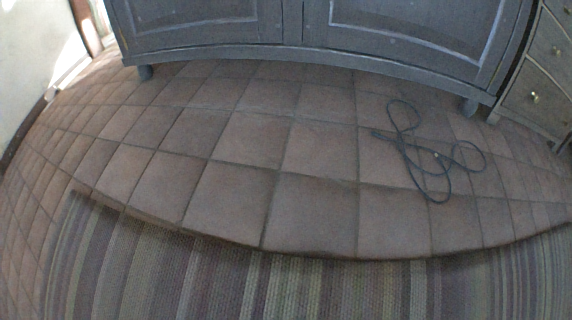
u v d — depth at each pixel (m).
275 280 0.298
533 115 0.397
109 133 0.526
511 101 0.419
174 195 0.399
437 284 0.263
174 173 0.432
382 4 0.371
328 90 0.605
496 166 0.420
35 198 0.355
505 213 0.325
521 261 0.228
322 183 0.414
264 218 0.372
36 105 0.674
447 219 0.346
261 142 0.483
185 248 0.325
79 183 0.407
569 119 0.262
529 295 0.157
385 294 0.270
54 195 0.373
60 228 0.307
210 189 0.409
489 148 0.462
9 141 0.447
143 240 0.327
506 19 0.239
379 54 0.475
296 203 0.389
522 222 0.295
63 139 0.529
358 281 0.290
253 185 0.414
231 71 0.688
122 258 0.298
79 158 0.464
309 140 0.484
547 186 0.337
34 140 0.552
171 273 0.295
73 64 0.950
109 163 0.451
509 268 0.232
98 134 0.530
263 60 0.729
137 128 0.531
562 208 0.255
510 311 0.163
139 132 0.520
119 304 0.238
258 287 0.290
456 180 0.402
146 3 0.432
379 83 0.636
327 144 0.476
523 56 0.288
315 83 0.629
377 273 0.295
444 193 0.386
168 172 0.434
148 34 0.522
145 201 0.387
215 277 0.297
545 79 0.272
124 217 0.354
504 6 0.217
